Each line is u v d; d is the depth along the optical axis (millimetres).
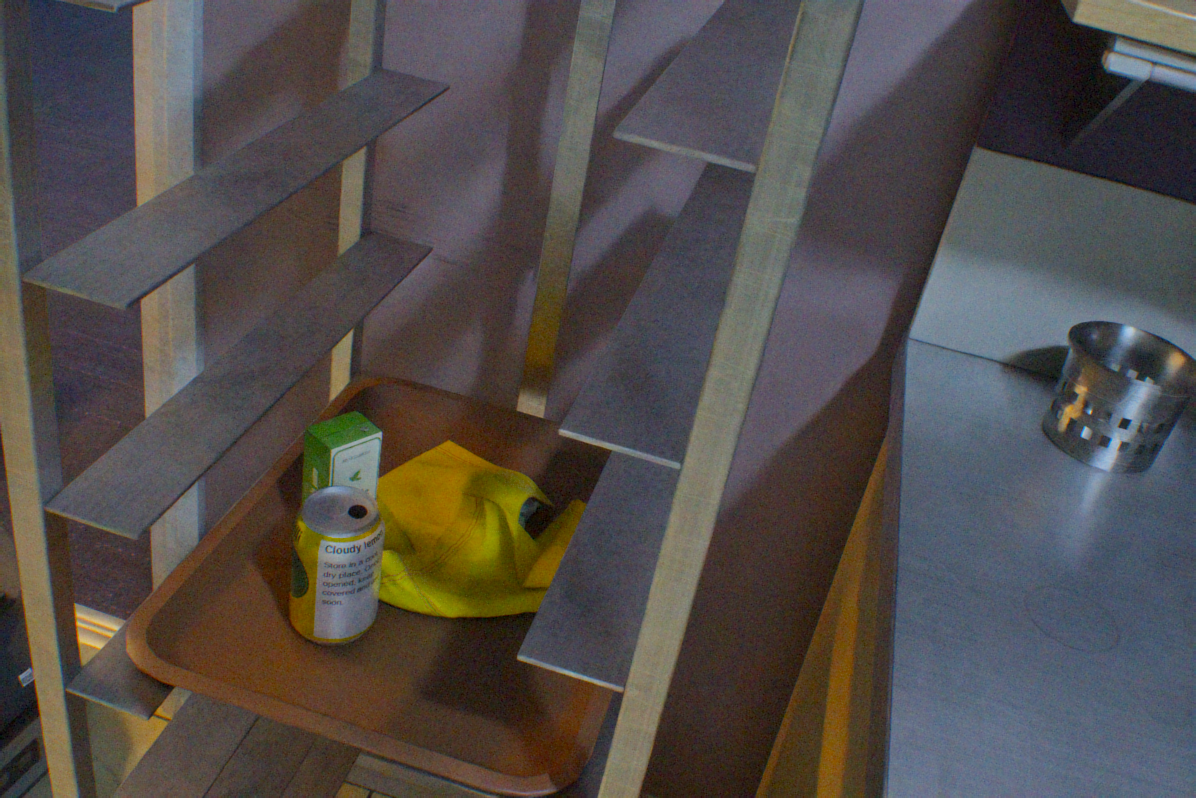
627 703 680
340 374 1215
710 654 1441
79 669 823
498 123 1172
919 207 1110
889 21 1036
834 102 487
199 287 1349
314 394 1394
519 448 1152
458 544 1004
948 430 989
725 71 634
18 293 643
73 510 725
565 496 1097
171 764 964
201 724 1005
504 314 1277
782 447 1273
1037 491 930
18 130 602
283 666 858
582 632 713
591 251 1215
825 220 1138
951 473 930
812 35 475
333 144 882
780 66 664
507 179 1199
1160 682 753
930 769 654
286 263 1314
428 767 782
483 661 898
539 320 1145
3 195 612
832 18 470
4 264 635
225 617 889
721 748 1513
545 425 1163
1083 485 950
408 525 1017
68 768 852
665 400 646
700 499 598
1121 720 715
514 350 1296
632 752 698
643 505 836
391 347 1335
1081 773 671
